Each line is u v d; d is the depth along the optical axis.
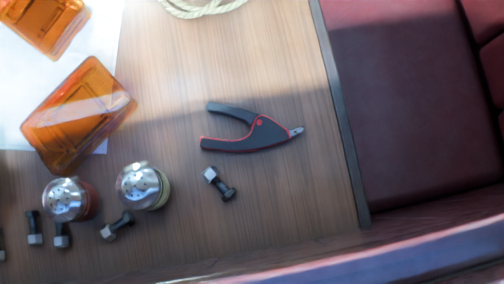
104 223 0.621
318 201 0.621
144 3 0.679
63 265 0.611
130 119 0.647
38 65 0.665
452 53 0.964
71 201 0.534
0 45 0.673
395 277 0.312
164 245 0.615
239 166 0.632
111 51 0.665
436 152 0.925
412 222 0.513
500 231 0.315
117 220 0.622
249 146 0.621
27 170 0.637
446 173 0.917
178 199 0.626
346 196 0.622
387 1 0.988
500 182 0.923
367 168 0.923
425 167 0.920
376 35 0.973
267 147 0.631
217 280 0.316
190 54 0.662
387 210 0.936
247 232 0.616
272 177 0.629
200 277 0.352
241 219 0.619
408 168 0.921
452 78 0.953
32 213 0.604
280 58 0.658
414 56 0.963
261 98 0.648
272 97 0.648
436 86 0.951
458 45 0.967
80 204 0.540
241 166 0.632
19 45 0.672
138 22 0.673
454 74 0.955
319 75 0.653
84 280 0.563
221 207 0.623
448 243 0.315
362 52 0.967
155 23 0.672
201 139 0.624
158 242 0.616
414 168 0.921
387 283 0.311
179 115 0.646
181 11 0.664
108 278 0.544
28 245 0.617
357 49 0.968
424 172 0.919
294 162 0.632
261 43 0.663
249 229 0.617
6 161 0.640
